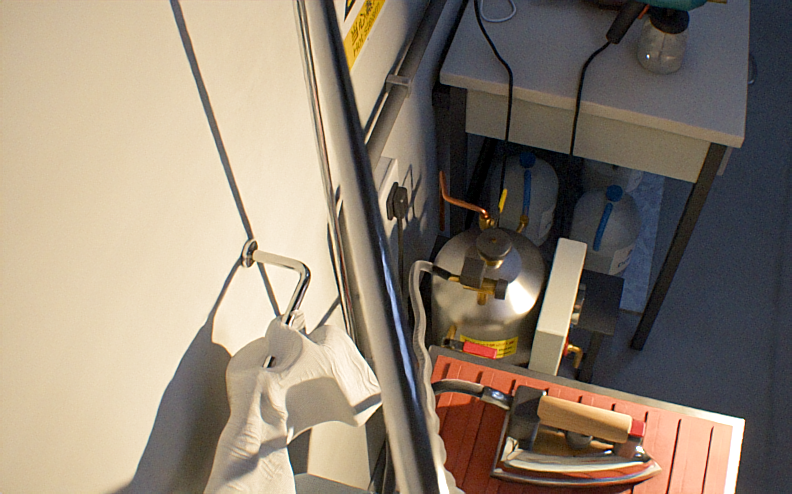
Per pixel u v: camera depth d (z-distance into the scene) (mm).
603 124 1478
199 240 728
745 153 2436
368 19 1045
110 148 553
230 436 721
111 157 557
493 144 2478
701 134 1393
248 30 724
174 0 587
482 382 1086
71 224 526
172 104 624
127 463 674
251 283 876
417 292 1190
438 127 1680
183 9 603
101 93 526
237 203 793
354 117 240
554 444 971
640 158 1520
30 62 445
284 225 936
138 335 652
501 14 1552
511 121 1547
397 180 1272
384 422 1844
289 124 879
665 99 1419
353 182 223
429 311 1645
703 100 1416
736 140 1376
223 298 810
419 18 1320
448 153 1861
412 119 1438
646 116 1401
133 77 560
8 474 501
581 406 929
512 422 943
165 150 631
